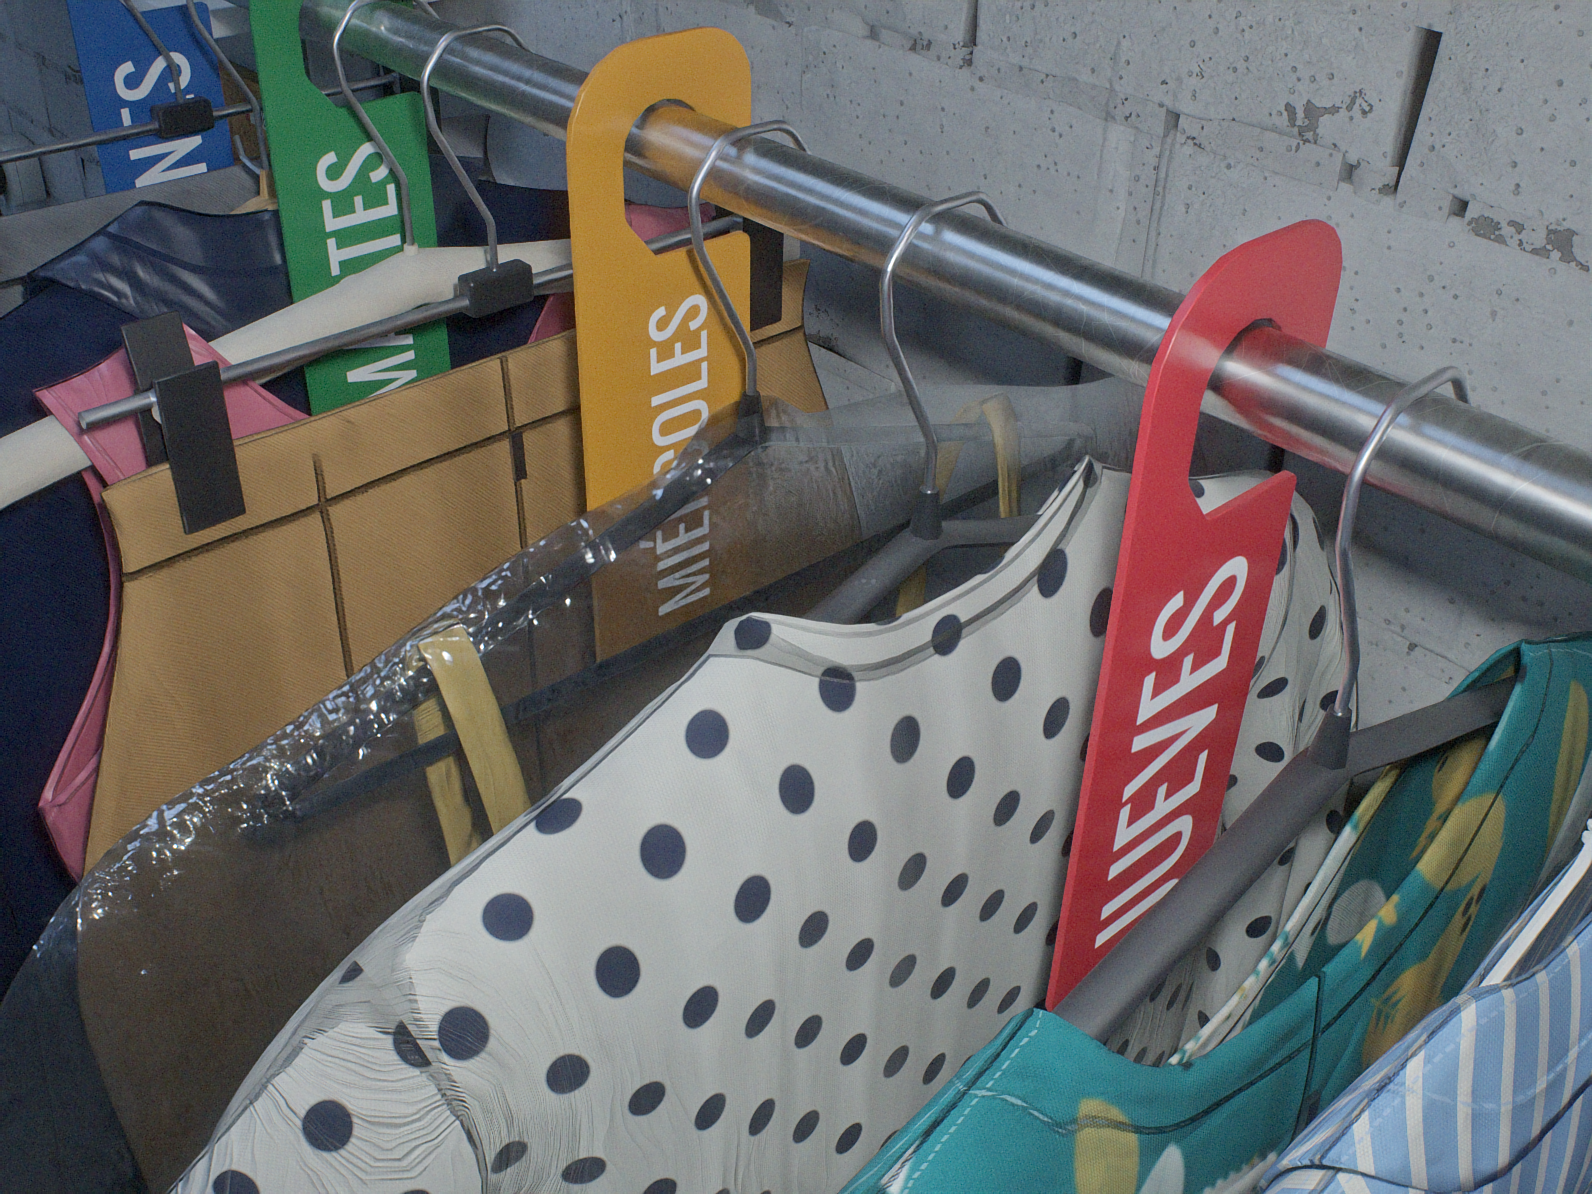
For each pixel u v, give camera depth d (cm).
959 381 90.9
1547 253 62.4
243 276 74.4
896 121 86.9
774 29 91.9
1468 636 71.4
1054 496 53.4
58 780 66.4
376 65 130.4
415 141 69.6
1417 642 73.7
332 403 72.6
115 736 58.6
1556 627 67.9
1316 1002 42.5
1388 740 41.3
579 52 107.3
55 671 76.1
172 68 79.3
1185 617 40.6
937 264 41.8
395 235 71.0
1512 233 63.2
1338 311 70.6
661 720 43.0
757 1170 51.7
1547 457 31.6
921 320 91.4
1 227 76.7
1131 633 38.9
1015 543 50.6
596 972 42.5
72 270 69.9
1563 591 67.0
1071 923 44.1
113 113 81.6
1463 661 72.1
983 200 42.8
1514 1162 34.5
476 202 59.9
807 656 45.0
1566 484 31.1
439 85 58.2
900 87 85.7
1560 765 49.4
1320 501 75.0
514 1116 42.2
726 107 51.9
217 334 73.9
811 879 46.8
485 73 55.3
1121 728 40.8
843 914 48.9
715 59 50.7
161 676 58.8
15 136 208.7
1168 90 73.0
